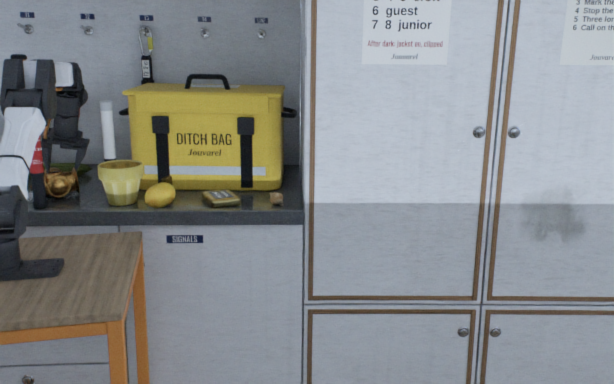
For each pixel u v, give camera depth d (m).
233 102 1.520
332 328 1.465
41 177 1.405
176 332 1.451
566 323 1.484
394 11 1.282
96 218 1.359
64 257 1.190
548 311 1.471
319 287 1.437
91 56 1.793
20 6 1.751
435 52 1.307
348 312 1.453
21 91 1.231
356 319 1.461
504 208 1.404
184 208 1.431
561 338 1.494
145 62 1.758
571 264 1.445
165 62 1.805
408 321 1.468
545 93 1.339
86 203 1.464
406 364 1.497
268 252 1.409
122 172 1.409
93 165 1.861
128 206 1.443
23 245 1.253
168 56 1.801
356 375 1.499
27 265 1.124
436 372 1.506
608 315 1.483
